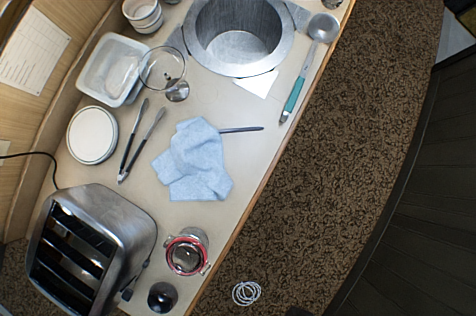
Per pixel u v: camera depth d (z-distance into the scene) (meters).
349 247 1.511
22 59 0.391
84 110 0.612
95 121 0.620
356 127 1.544
